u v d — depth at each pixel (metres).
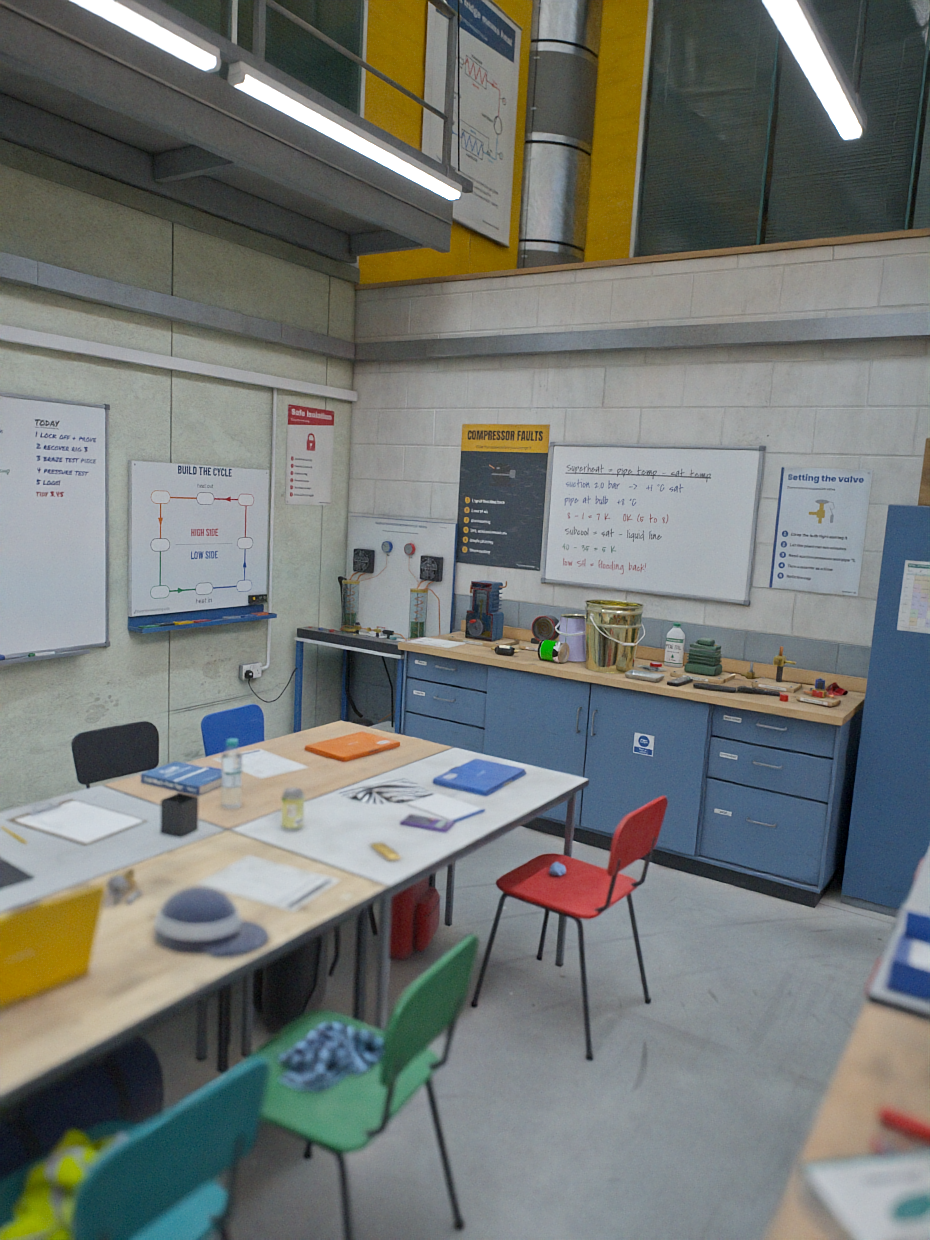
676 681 4.328
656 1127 2.589
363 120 3.984
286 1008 2.886
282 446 5.510
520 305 5.240
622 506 4.993
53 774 4.494
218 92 3.844
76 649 4.493
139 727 3.609
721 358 4.641
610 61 7.377
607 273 4.934
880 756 3.979
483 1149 2.464
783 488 4.527
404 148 4.235
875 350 4.248
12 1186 1.671
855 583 4.384
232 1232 2.147
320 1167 2.367
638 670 4.525
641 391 4.889
